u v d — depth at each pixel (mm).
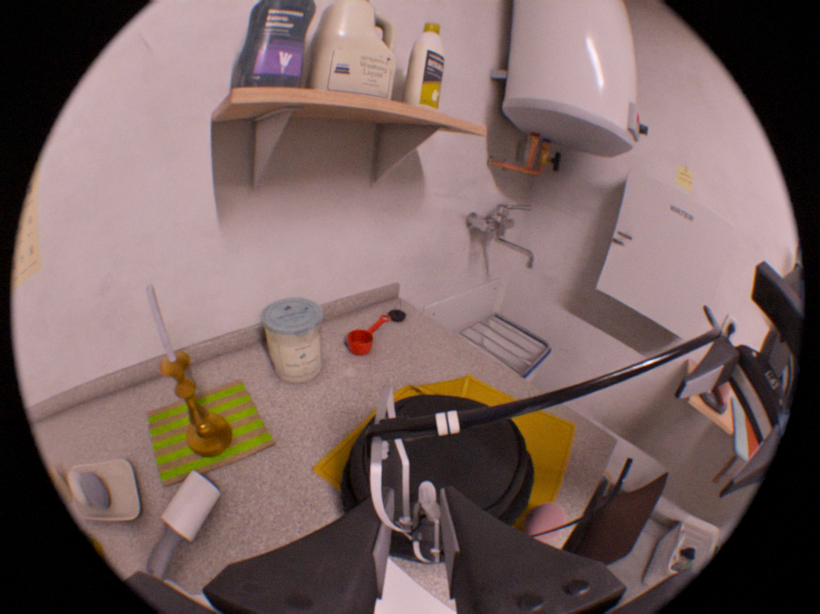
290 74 298
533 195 1176
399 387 558
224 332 553
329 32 297
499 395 562
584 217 1032
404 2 417
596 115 507
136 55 142
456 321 1182
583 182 987
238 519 274
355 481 270
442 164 768
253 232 513
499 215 944
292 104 277
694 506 633
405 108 367
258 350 585
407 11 439
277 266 584
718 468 562
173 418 376
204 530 236
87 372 308
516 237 1265
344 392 527
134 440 304
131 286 363
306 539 51
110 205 274
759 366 72
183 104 294
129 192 296
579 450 442
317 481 362
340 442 430
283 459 382
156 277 399
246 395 469
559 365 1287
